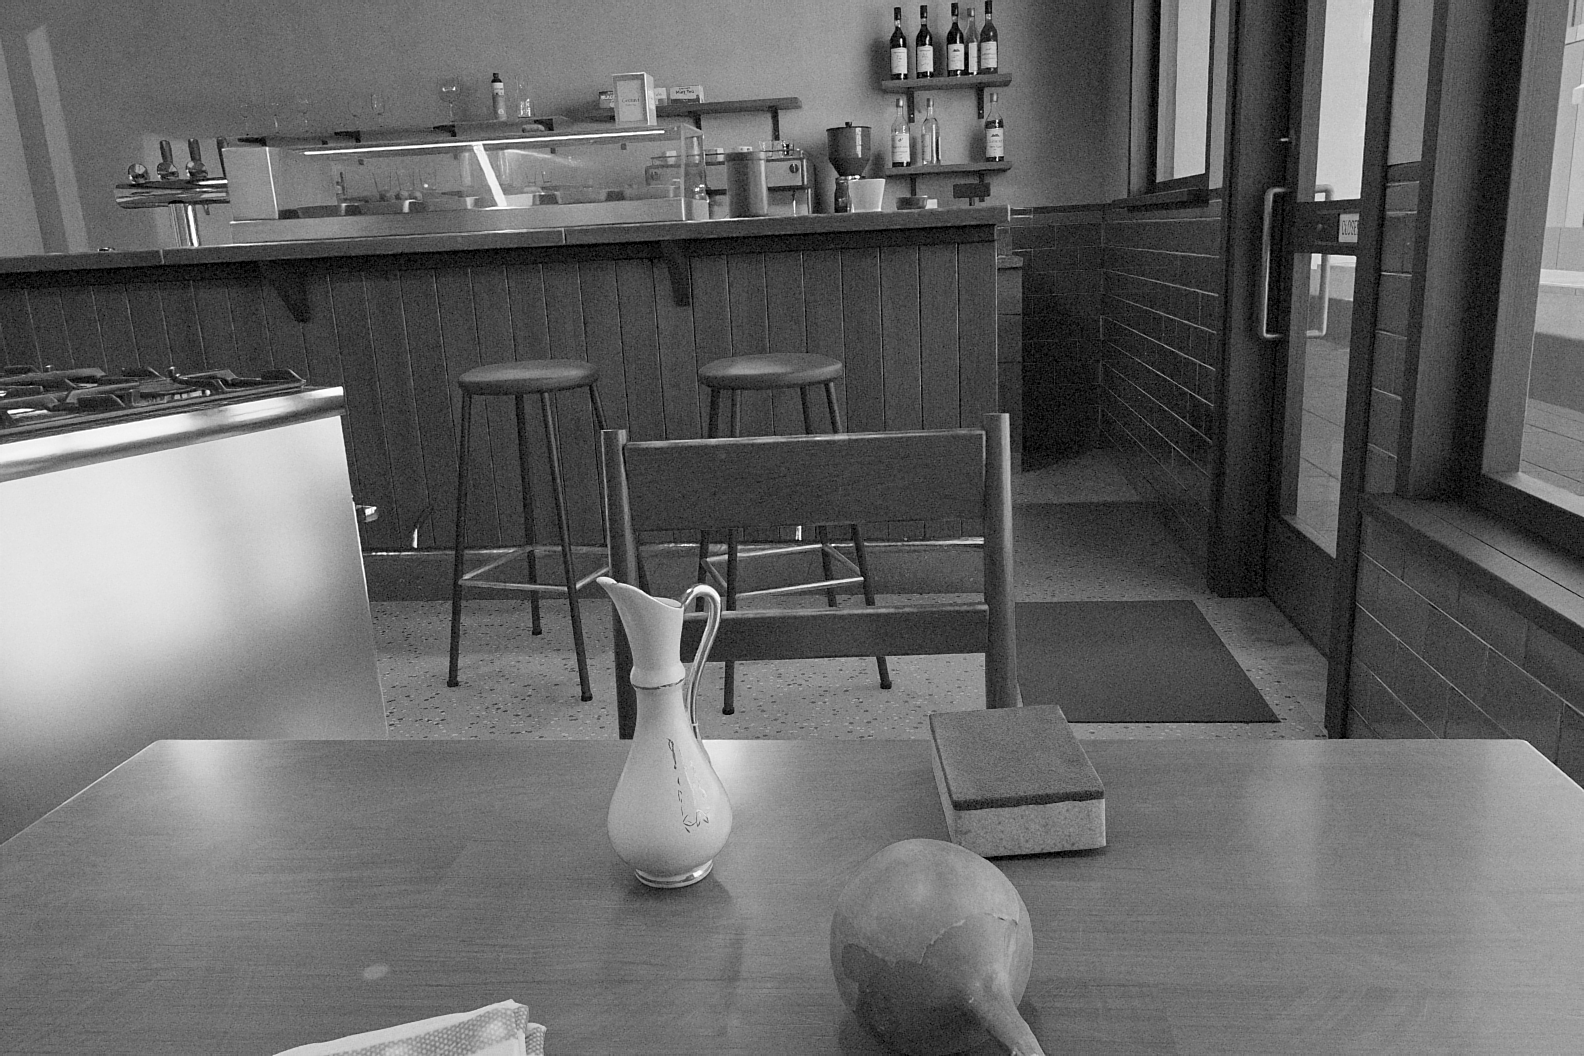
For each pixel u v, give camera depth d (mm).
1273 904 480
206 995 455
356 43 5164
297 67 5218
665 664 497
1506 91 1724
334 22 5152
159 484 1269
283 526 1415
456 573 2735
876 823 561
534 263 3184
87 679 1214
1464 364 1845
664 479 1087
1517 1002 414
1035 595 3252
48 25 5287
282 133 5068
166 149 3589
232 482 1349
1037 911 483
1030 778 529
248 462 1366
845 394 3183
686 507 1094
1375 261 2001
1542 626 1385
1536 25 1667
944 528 3248
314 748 679
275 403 1393
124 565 1240
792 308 3138
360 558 1525
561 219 2982
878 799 585
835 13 4927
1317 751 613
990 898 386
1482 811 545
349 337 3288
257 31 5196
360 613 1532
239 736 1381
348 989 454
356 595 1524
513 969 462
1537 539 1646
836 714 2517
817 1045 410
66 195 5479
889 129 5022
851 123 4871
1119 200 4262
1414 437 1881
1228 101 2912
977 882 388
